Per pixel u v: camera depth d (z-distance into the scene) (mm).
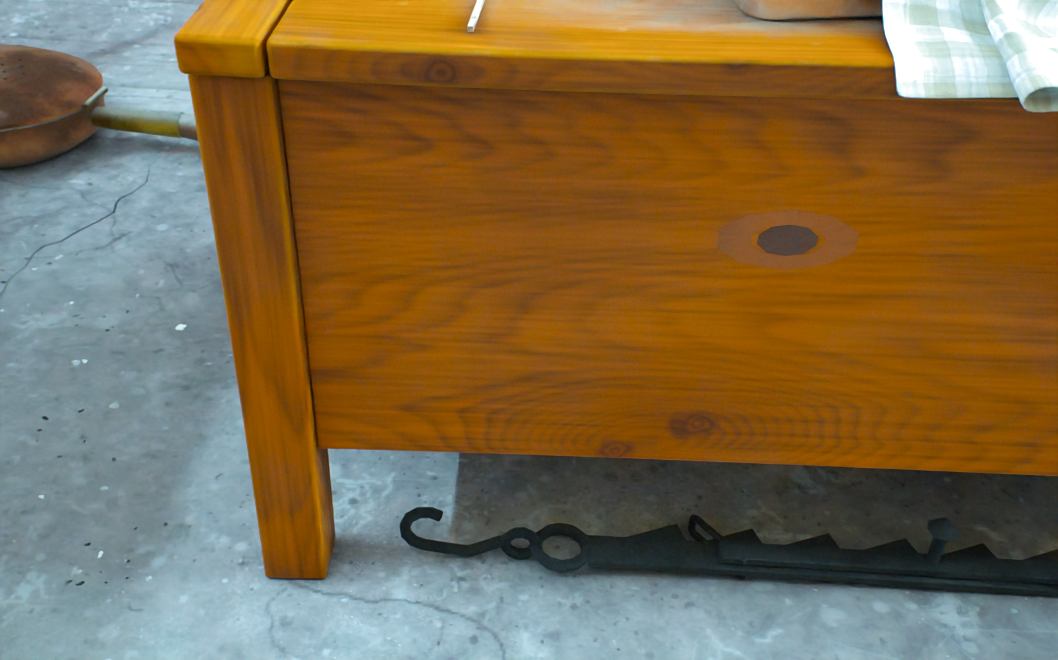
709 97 605
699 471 928
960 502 909
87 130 1393
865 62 572
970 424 732
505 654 761
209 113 605
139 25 1813
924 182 633
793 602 810
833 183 634
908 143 620
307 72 578
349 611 789
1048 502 913
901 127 614
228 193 633
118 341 1063
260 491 763
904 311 683
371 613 788
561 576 822
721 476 923
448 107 611
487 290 679
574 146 623
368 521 865
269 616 784
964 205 641
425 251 663
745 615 798
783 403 725
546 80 578
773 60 572
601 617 791
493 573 823
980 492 920
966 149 621
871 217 646
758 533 868
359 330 697
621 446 748
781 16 616
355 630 775
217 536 848
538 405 729
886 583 820
